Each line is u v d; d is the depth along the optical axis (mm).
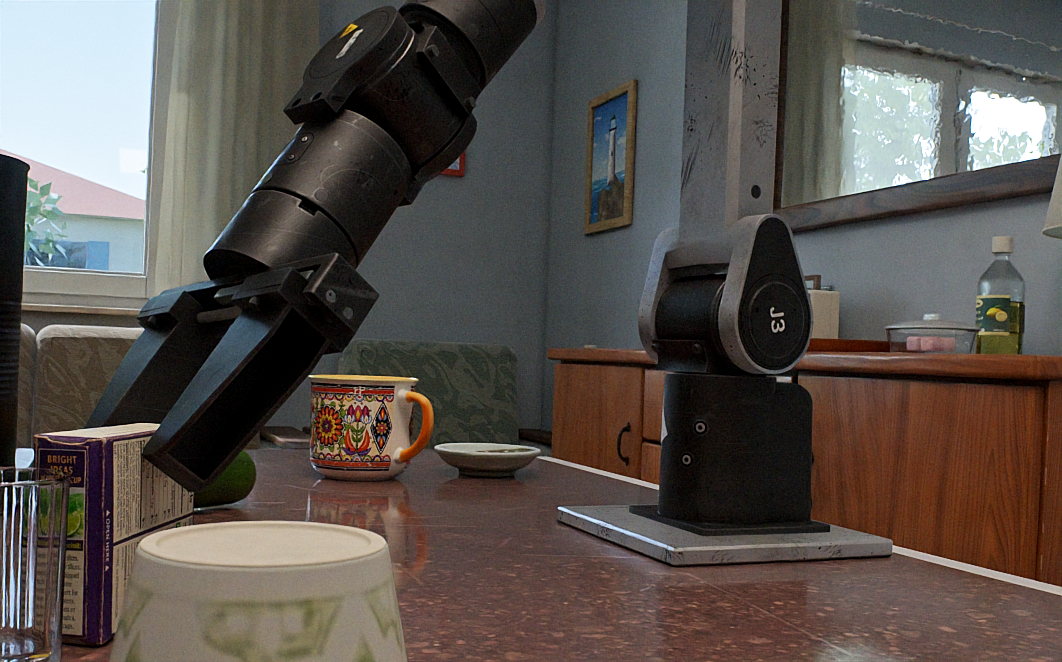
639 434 2031
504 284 3523
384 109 489
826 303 2014
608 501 780
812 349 1630
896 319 1974
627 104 3013
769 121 616
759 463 606
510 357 3357
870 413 1416
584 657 370
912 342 1474
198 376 402
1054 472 1173
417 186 507
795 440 621
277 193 452
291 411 3259
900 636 416
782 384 625
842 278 2125
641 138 2966
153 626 183
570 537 616
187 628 180
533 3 531
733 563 553
